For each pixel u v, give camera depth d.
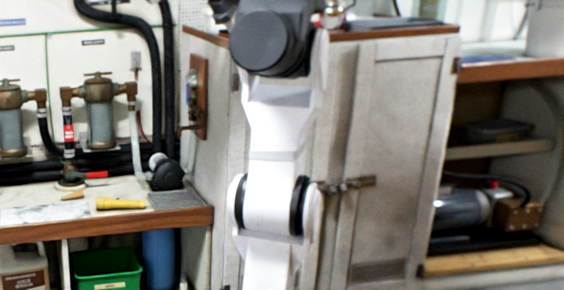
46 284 2.253
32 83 2.314
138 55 2.320
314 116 1.424
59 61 2.296
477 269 2.290
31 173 2.422
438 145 1.978
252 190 1.454
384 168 1.991
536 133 2.428
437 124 1.950
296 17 1.178
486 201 2.404
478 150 2.319
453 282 2.311
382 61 1.856
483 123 2.406
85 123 2.396
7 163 2.433
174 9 2.277
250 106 1.416
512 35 2.470
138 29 2.286
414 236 2.096
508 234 2.452
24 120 2.363
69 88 2.230
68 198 2.250
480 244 2.386
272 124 1.403
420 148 1.980
